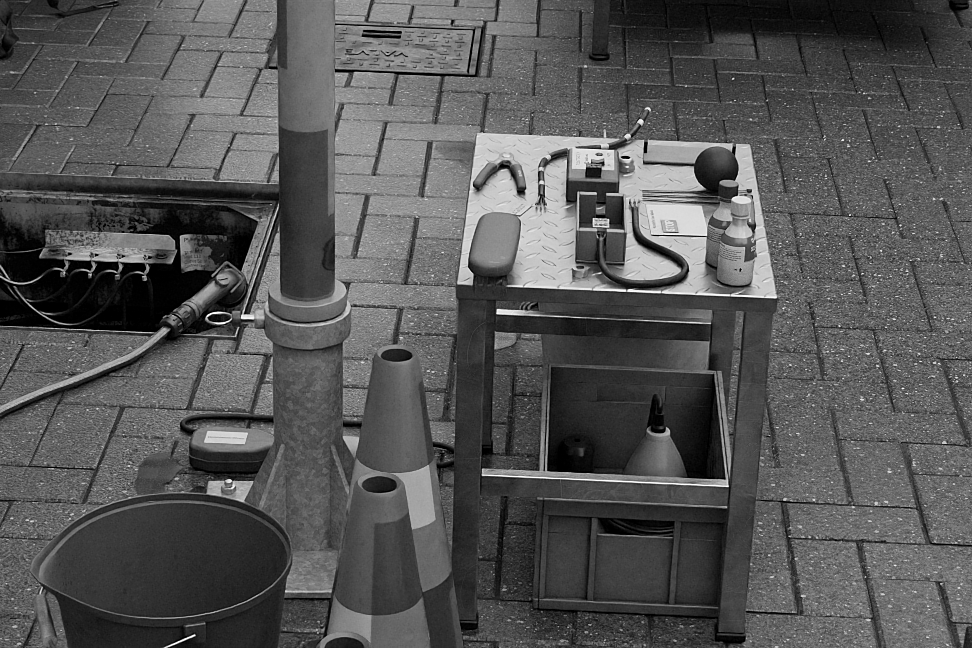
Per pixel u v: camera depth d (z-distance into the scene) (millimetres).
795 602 3033
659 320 3280
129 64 4936
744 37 5231
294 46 2792
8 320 4530
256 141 4536
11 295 4302
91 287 4297
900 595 3053
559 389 3285
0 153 4435
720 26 5302
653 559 2959
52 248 4325
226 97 4767
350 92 4815
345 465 3138
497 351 3699
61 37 5089
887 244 4149
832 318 3848
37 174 4344
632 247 2840
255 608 2536
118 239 4349
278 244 4068
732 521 2862
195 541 2744
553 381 3280
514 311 3294
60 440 3380
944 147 4616
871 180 4434
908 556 3149
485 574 3074
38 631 2916
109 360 3627
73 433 3401
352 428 3439
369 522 2267
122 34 5126
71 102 4707
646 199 2986
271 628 2591
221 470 3297
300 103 2822
